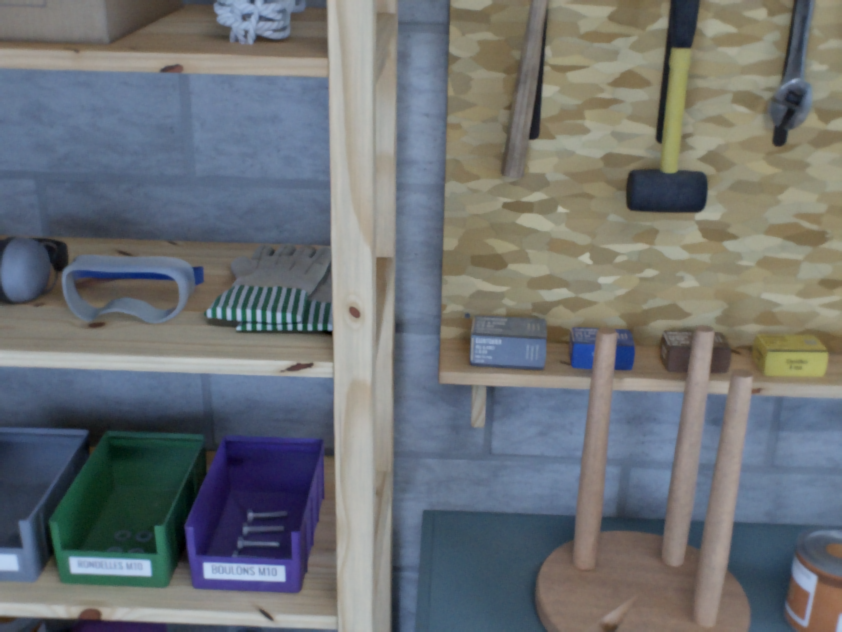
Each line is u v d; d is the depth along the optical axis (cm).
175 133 148.8
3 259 126.4
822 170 144.8
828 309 153.0
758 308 153.4
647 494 169.4
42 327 124.9
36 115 148.5
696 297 153.1
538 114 143.3
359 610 130.9
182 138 149.1
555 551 156.1
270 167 150.2
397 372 162.5
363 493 123.9
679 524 150.1
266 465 154.9
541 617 145.3
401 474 169.8
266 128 147.9
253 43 110.9
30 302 131.8
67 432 154.3
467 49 140.3
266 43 111.5
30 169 151.8
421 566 158.0
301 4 131.1
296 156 149.4
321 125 147.4
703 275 151.7
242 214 153.2
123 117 148.2
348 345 116.3
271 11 109.5
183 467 155.7
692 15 131.1
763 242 149.3
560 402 163.3
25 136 149.8
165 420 167.7
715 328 155.0
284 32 112.2
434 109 145.9
